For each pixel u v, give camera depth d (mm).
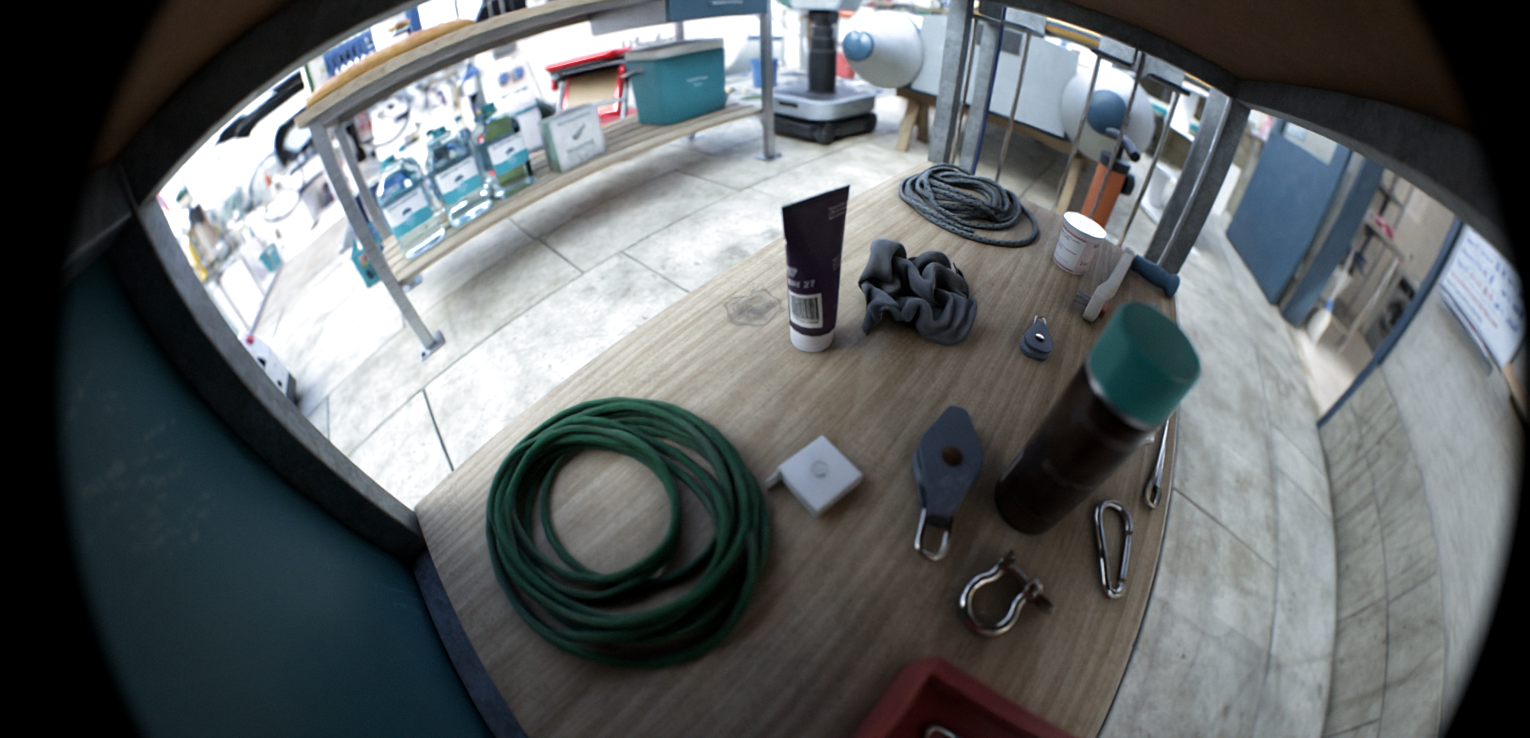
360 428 833
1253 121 861
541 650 245
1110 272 571
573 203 1614
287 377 826
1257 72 186
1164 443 345
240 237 1636
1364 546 341
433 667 211
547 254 1337
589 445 353
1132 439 191
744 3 1187
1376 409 430
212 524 63
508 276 1263
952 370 423
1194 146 525
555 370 968
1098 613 254
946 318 440
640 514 324
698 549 306
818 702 234
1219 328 1130
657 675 243
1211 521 653
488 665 229
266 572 95
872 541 310
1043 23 593
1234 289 1362
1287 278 1162
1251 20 90
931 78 1498
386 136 3009
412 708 151
